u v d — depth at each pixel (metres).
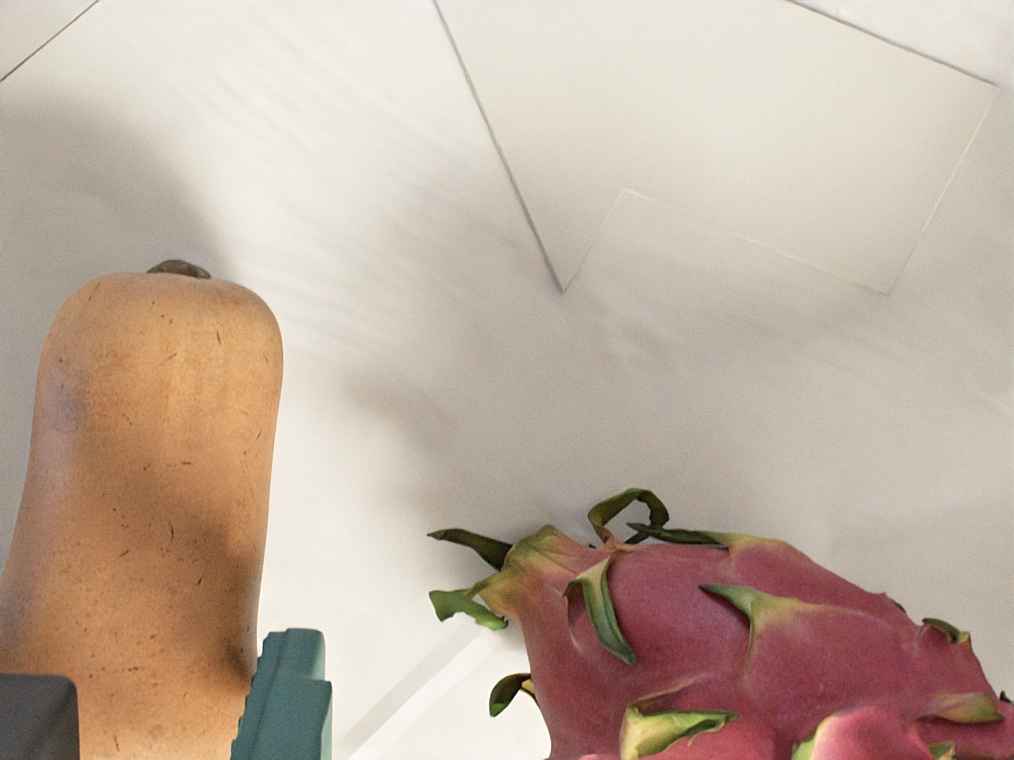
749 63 0.329
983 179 0.332
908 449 0.322
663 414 0.319
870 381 0.324
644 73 0.327
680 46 0.329
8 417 0.307
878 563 0.319
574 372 0.319
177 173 0.317
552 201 0.321
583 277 0.322
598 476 0.316
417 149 0.323
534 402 0.317
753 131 0.327
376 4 0.326
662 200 0.323
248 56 0.322
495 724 0.307
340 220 0.319
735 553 0.263
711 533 0.276
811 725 0.230
